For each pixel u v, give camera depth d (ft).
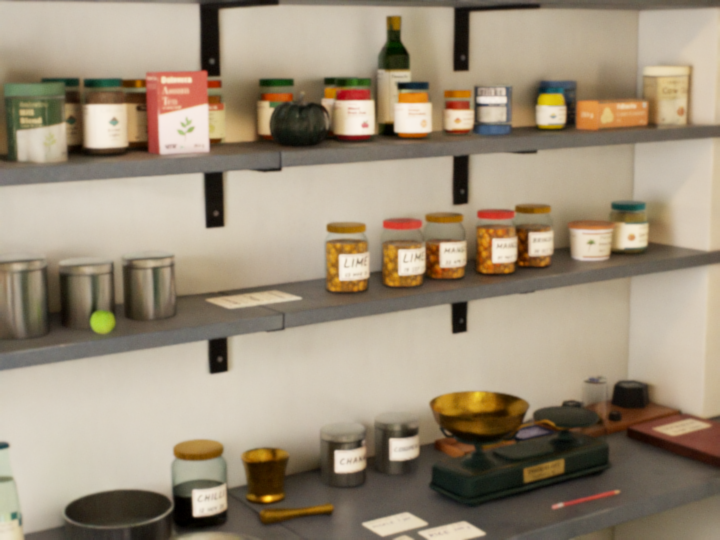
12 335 7.062
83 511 8.026
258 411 8.768
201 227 8.323
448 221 8.703
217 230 8.393
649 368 10.579
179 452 7.892
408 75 8.751
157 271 7.507
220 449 7.954
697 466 9.072
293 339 8.849
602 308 10.527
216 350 8.476
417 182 9.269
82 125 7.495
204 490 7.874
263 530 7.931
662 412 10.190
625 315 10.693
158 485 8.407
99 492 8.098
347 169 8.908
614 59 10.213
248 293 8.360
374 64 8.914
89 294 7.292
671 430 9.663
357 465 8.703
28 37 7.505
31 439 7.861
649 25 10.197
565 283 9.021
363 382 9.242
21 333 7.071
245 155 7.425
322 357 9.008
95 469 8.134
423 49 9.135
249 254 8.556
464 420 8.164
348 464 8.670
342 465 8.667
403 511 8.237
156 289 7.520
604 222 9.712
